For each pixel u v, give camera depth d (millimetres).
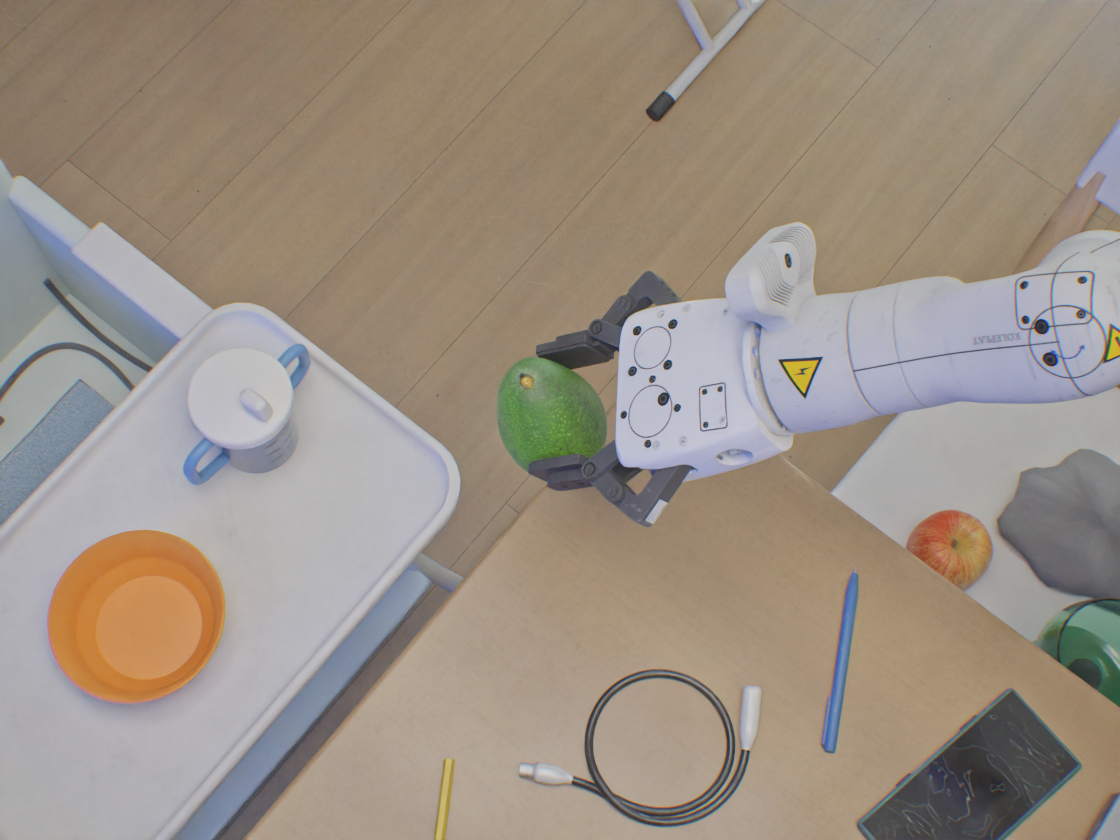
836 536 1205
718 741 1151
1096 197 1358
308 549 1180
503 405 973
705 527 1205
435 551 1956
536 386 964
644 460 923
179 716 1137
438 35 2205
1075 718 1163
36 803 1114
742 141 2160
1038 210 2135
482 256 2092
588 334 991
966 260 2107
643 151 2151
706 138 2160
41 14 2201
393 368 2036
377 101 2167
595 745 1148
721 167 2146
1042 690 1169
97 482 1194
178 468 1199
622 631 1177
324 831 1123
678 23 2220
